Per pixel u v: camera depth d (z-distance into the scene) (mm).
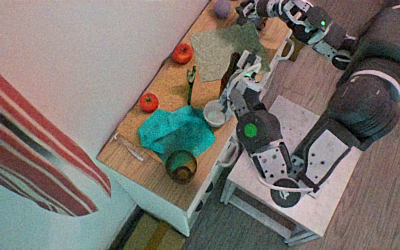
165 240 1519
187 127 985
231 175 1306
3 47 517
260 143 649
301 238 1411
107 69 824
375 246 1629
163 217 1462
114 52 817
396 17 652
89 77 769
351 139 622
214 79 1056
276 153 645
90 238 1280
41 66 611
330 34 917
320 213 1240
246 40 1127
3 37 509
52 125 477
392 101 619
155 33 972
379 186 1756
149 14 887
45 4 553
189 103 1000
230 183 1365
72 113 774
